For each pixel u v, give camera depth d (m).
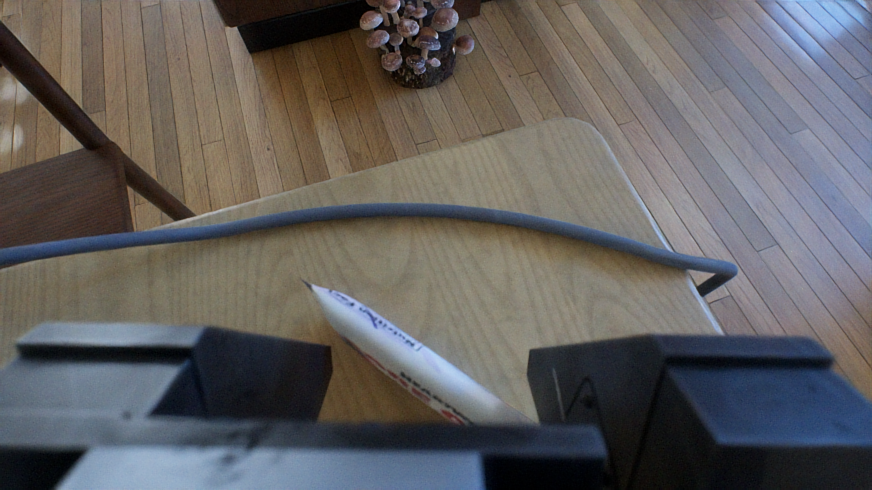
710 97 1.222
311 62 1.286
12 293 0.196
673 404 0.064
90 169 0.575
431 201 0.215
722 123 1.183
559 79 1.253
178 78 1.263
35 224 0.541
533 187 0.218
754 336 0.070
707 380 0.063
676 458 0.063
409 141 1.164
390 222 0.210
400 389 0.178
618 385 0.082
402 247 0.205
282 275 0.199
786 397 0.061
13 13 1.382
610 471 0.085
